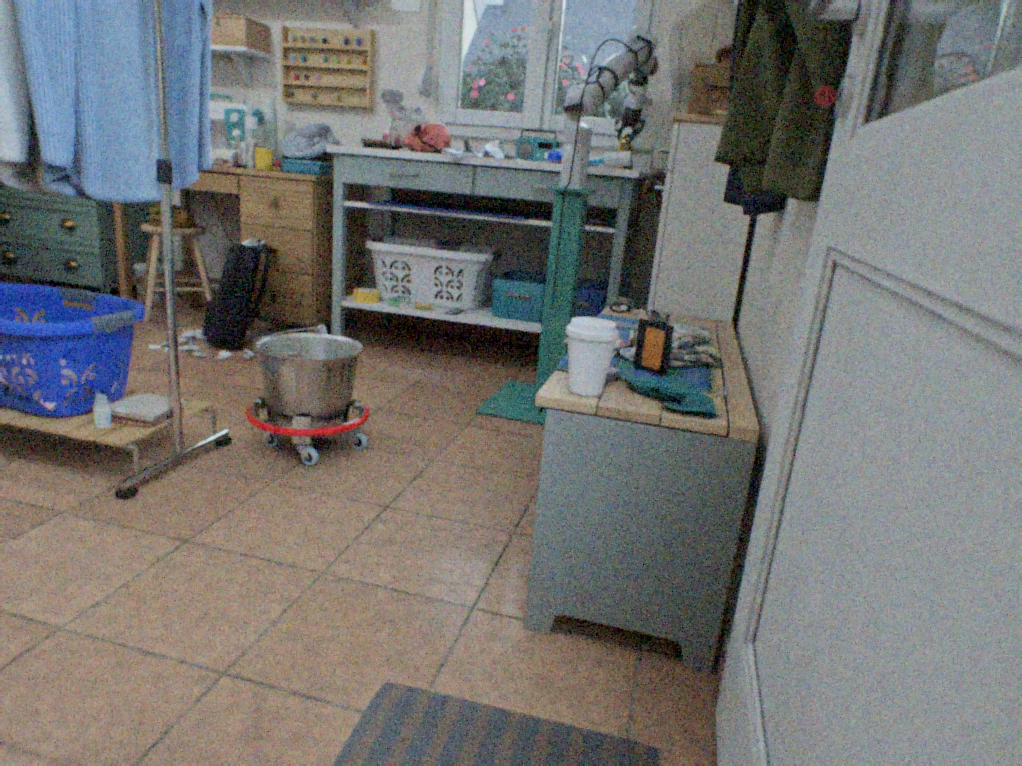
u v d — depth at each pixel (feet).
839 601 2.006
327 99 11.629
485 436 7.622
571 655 4.246
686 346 4.866
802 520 2.647
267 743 3.428
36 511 5.343
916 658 1.413
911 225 1.740
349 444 7.097
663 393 4.092
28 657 3.854
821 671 2.077
